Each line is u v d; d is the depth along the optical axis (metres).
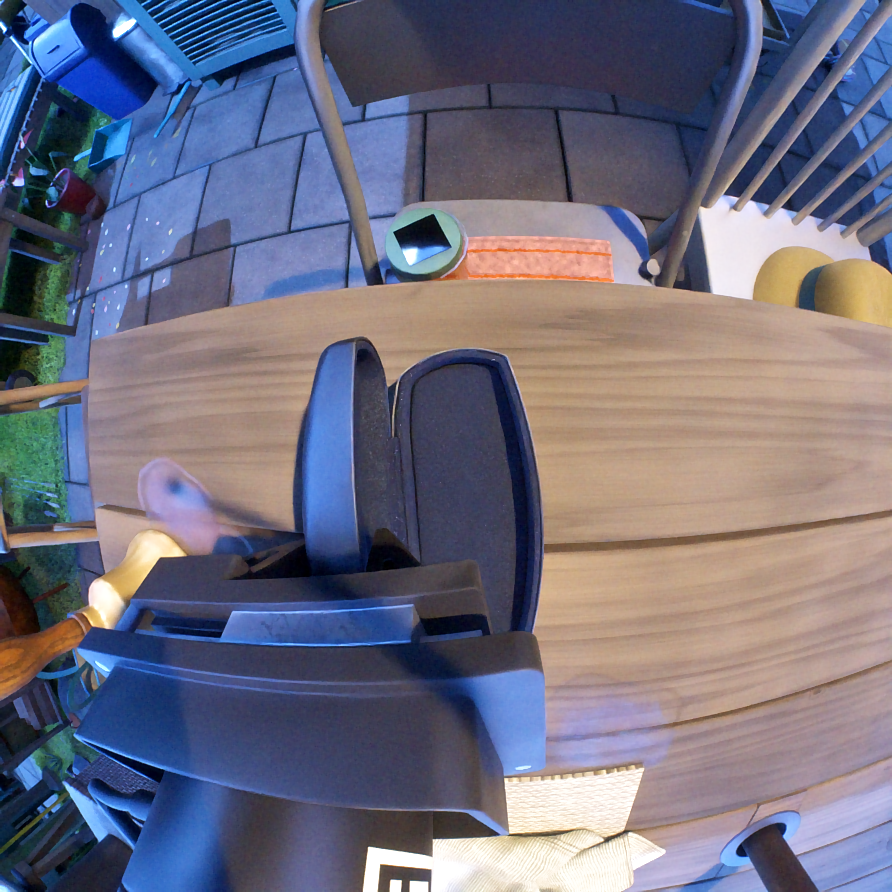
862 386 0.148
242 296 0.970
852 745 0.151
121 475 0.203
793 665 0.159
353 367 0.107
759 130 0.251
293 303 0.183
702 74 0.202
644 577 0.170
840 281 0.284
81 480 1.095
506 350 0.173
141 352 0.197
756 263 0.405
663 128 0.810
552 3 0.175
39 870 0.518
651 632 0.170
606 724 0.175
